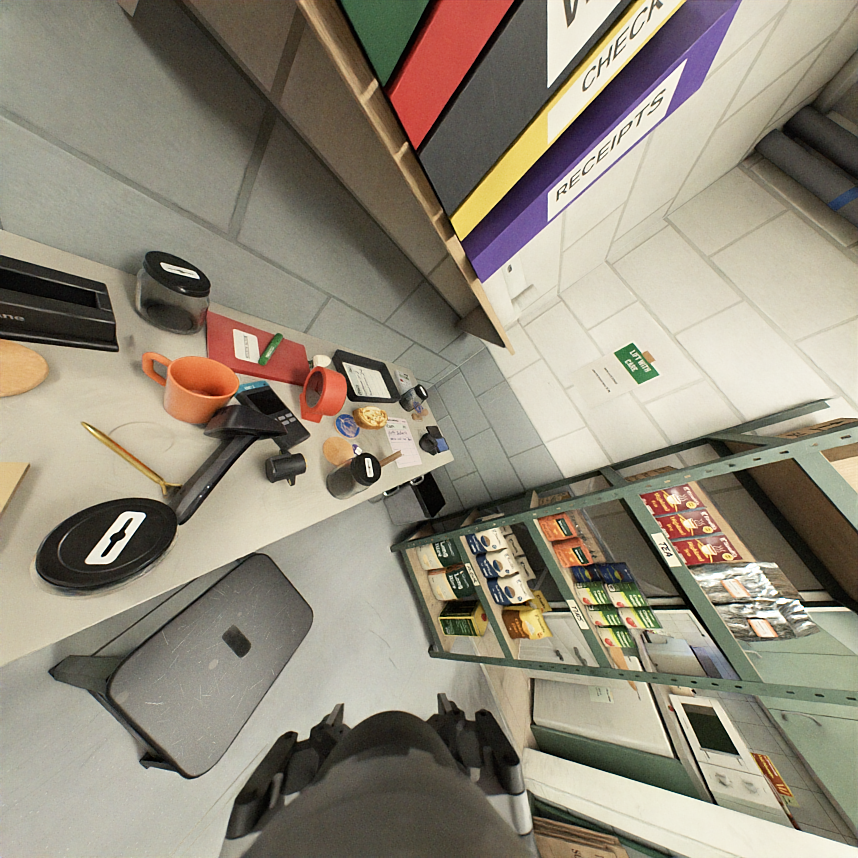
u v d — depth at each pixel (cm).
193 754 35.5
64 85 24.1
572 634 143.4
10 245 30.0
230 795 59.8
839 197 67.3
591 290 105.9
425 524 156.8
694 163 72.3
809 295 74.1
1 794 42.4
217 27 24.7
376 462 49.0
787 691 59.6
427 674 117.8
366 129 36.0
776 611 63.2
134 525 20.4
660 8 18.8
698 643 203.9
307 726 76.4
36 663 49.8
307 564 99.5
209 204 36.3
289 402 51.8
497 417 132.9
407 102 17.7
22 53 22.1
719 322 84.8
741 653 62.7
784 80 59.0
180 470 32.3
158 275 32.8
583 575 96.7
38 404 25.8
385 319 77.7
